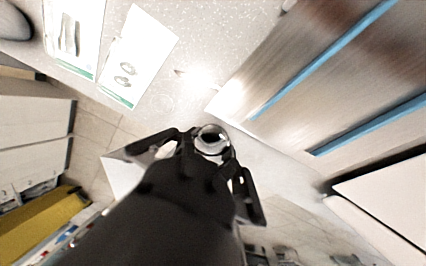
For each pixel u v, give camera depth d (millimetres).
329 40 74
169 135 95
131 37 147
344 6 67
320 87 87
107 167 337
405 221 120
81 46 162
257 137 115
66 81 193
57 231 3191
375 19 62
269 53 82
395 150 164
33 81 1069
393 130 93
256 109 102
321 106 93
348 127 97
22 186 1395
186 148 85
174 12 130
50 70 188
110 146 1489
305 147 112
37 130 1086
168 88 172
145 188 51
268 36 78
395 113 83
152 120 204
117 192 399
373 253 1713
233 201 69
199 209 54
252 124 109
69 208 1937
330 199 179
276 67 85
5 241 1346
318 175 205
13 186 1297
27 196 1791
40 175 1491
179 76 160
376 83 81
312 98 91
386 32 69
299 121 101
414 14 64
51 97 995
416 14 64
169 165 68
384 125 86
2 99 770
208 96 168
